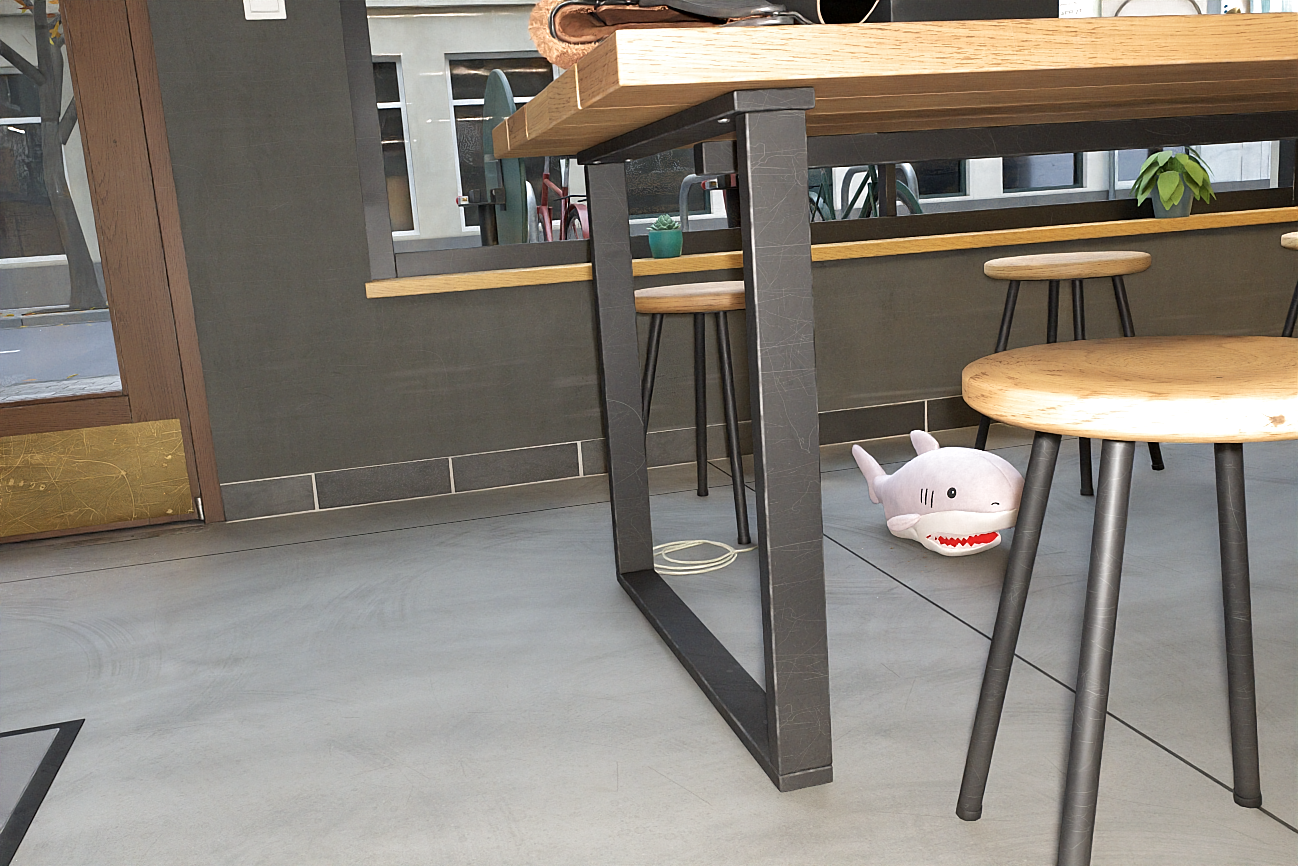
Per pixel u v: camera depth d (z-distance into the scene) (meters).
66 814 1.197
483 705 1.398
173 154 2.273
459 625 1.689
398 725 1.358
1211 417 0.700
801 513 1.073
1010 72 1.009
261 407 2.402
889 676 1.399
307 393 2.423
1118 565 0.784
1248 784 1.043
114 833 1.150
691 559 1.934
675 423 2.659
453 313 2.477
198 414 2.389
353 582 1.939
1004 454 2.551
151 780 1.261
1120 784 1.108
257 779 1.245
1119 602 1.593
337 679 1.514
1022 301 2.854
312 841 1.108
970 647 1.471
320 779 1.235
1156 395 0.717
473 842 1.085
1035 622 1.541
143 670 1.597
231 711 1.434
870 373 2.774
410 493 2.520
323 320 2.406
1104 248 2.891
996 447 2.628
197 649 1.666
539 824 1.110
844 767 1.180
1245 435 0.699
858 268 2.717
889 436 2.820
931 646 1.483
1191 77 1.181
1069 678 1.356
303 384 2.417
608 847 1.060
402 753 1.283
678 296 1.960
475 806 1.153
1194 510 2.013
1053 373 0.833
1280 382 0.729
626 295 1.716
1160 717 1.241
